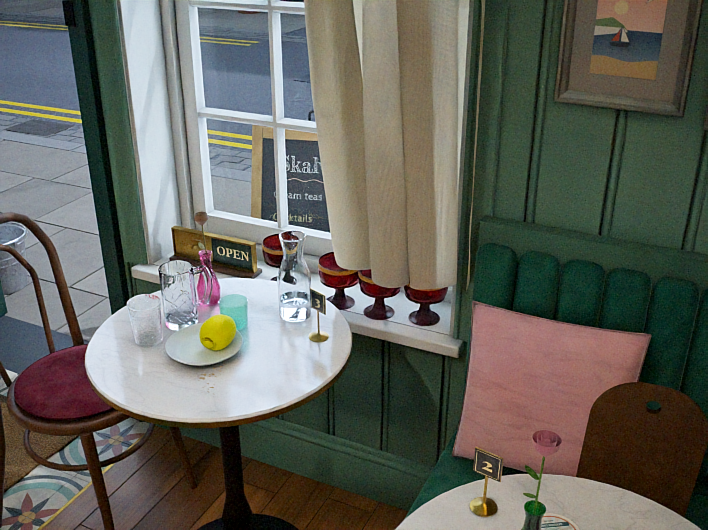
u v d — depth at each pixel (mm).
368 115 1668
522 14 1609
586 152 1667
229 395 1582
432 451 2196
